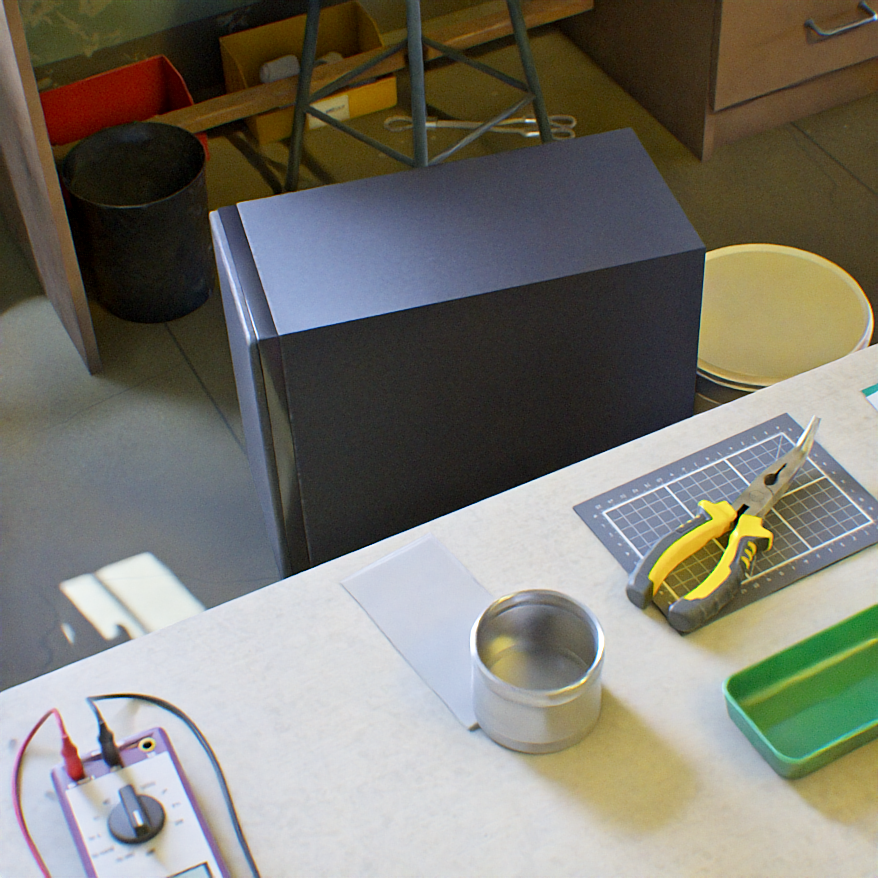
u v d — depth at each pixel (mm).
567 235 1996
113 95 2857
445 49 2736
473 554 1207
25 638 2160
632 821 1051
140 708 1125
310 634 1162
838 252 2626
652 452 1269
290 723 1112
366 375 1965
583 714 1078
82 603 2197
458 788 1073
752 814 1052
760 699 1105
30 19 2778
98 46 2861
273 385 1939
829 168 2773
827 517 1215
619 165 2086
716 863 1029
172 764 1051
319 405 1976
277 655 1151
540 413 2077
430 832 1051
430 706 1117
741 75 2692
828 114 2877
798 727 1090
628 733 1097
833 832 1041
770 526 1211
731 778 1070
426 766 1085
